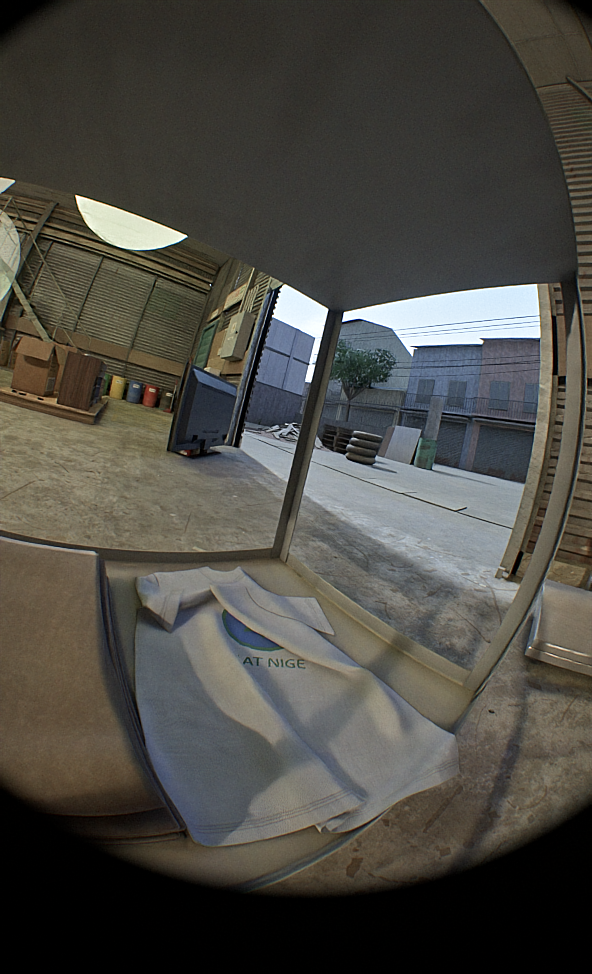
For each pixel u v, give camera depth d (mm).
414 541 1250
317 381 645
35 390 1782
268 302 3401
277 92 137
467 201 220
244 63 101
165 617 290
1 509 419
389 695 215
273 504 1445
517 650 383
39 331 3716
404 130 158
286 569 574
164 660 220
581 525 739
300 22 57
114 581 332
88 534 574
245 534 971
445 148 162
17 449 818
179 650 248
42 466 814
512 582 788
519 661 339
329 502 1759
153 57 72
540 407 897
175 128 176
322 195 283
